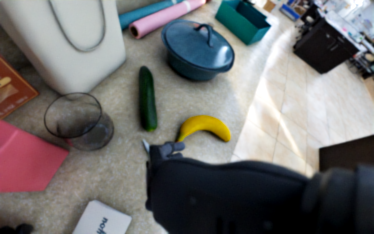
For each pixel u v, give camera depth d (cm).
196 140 32.5
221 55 36.4
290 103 208.5
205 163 7.1
